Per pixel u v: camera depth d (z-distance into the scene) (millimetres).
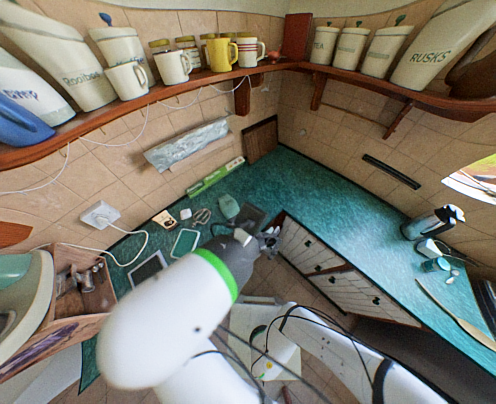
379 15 383
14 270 320
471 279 563
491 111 283
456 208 457
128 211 676
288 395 763
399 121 489
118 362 72
